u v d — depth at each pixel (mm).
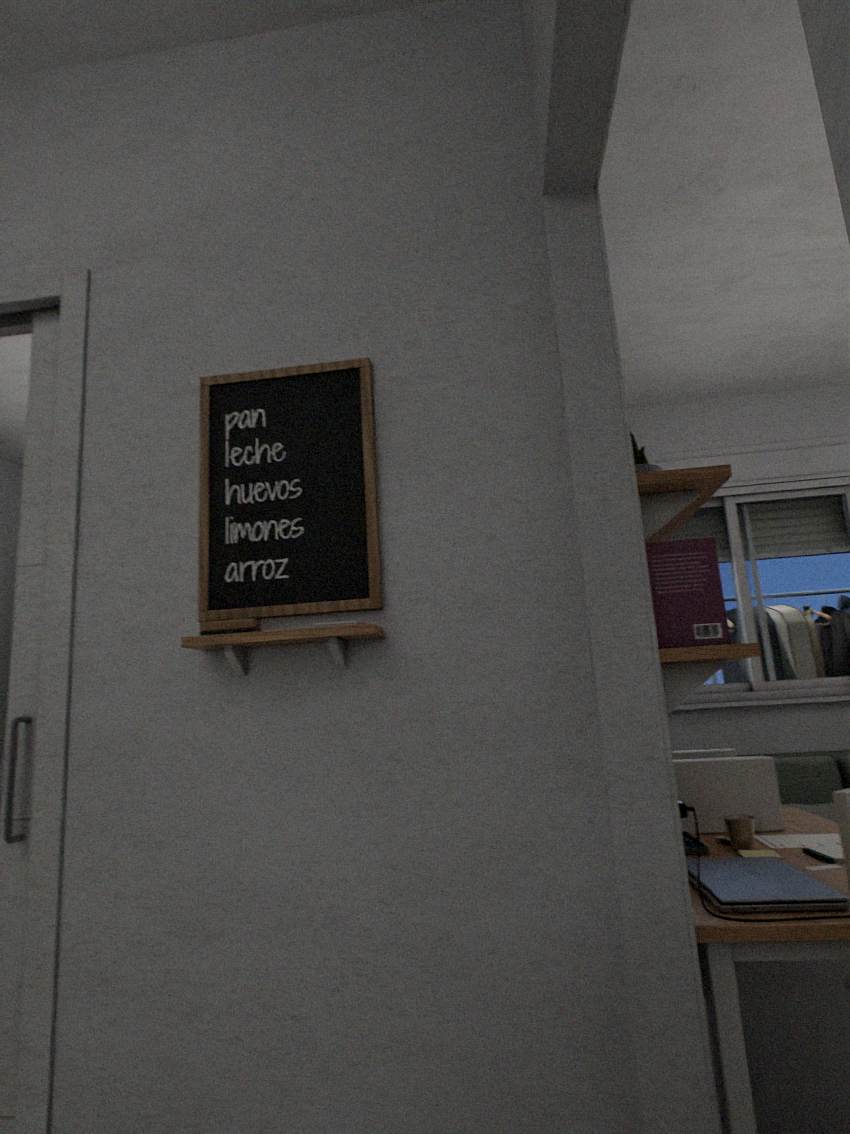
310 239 1390
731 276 2511
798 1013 1608
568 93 1090
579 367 1229
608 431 1199
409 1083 1064
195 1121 1093
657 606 1270
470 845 1121
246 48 1509
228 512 1276
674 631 1257
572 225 1287
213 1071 1104
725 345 3016
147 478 1331
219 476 1293
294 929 1131
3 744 3615
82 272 1435
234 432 1307
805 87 1732
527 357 1278
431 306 1325
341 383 1298
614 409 1205
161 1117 1100
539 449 1240
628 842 1064
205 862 1171
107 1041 1134
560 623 1173
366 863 1137
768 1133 1569
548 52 1066
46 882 1190
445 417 1276
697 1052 997
